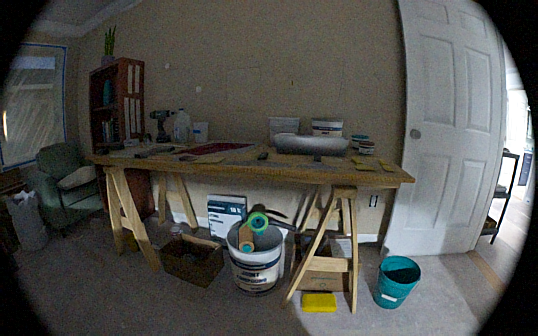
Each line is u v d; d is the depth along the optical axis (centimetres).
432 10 77.4
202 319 86.0
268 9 121.7
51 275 82.2
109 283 96.6
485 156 88.7
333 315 87.6
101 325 64.7
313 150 97.4
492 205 170.7
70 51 161.8
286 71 131.8
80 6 117.0
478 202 96.7
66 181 135.0
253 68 136.5
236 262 100.3
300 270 86.2
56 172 146.4
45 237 109.9
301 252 108.6
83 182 151.2
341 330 76.9
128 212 107.4
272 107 140.6
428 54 88.9
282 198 155.4
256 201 161.3
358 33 111.9
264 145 126.5
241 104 145.2
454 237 108.6
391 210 136.3
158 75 155.6
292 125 116.2
